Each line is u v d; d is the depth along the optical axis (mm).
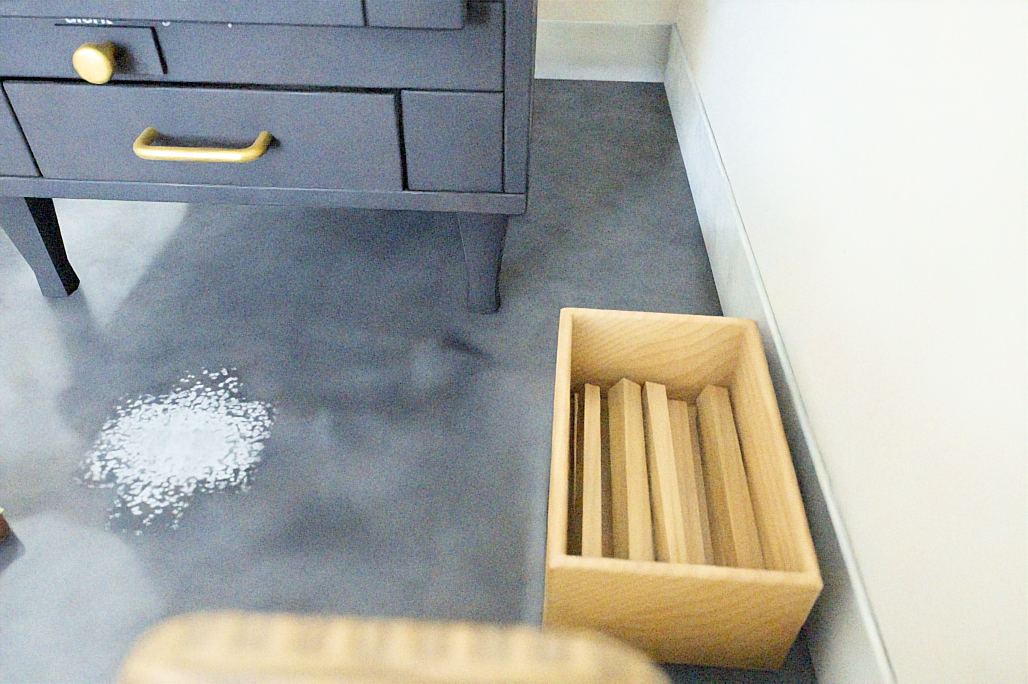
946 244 361
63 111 591
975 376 334
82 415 635
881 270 428
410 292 766
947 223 361
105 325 721
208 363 684
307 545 545
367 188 625
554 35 1123
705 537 546
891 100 423
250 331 718
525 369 684
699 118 892
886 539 409
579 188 922
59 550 539
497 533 555
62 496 574
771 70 645
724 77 808
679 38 1059
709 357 605
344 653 151
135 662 158
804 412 530
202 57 561
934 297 370
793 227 575
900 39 416
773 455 494
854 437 454
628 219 872
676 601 436
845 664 438
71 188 639
